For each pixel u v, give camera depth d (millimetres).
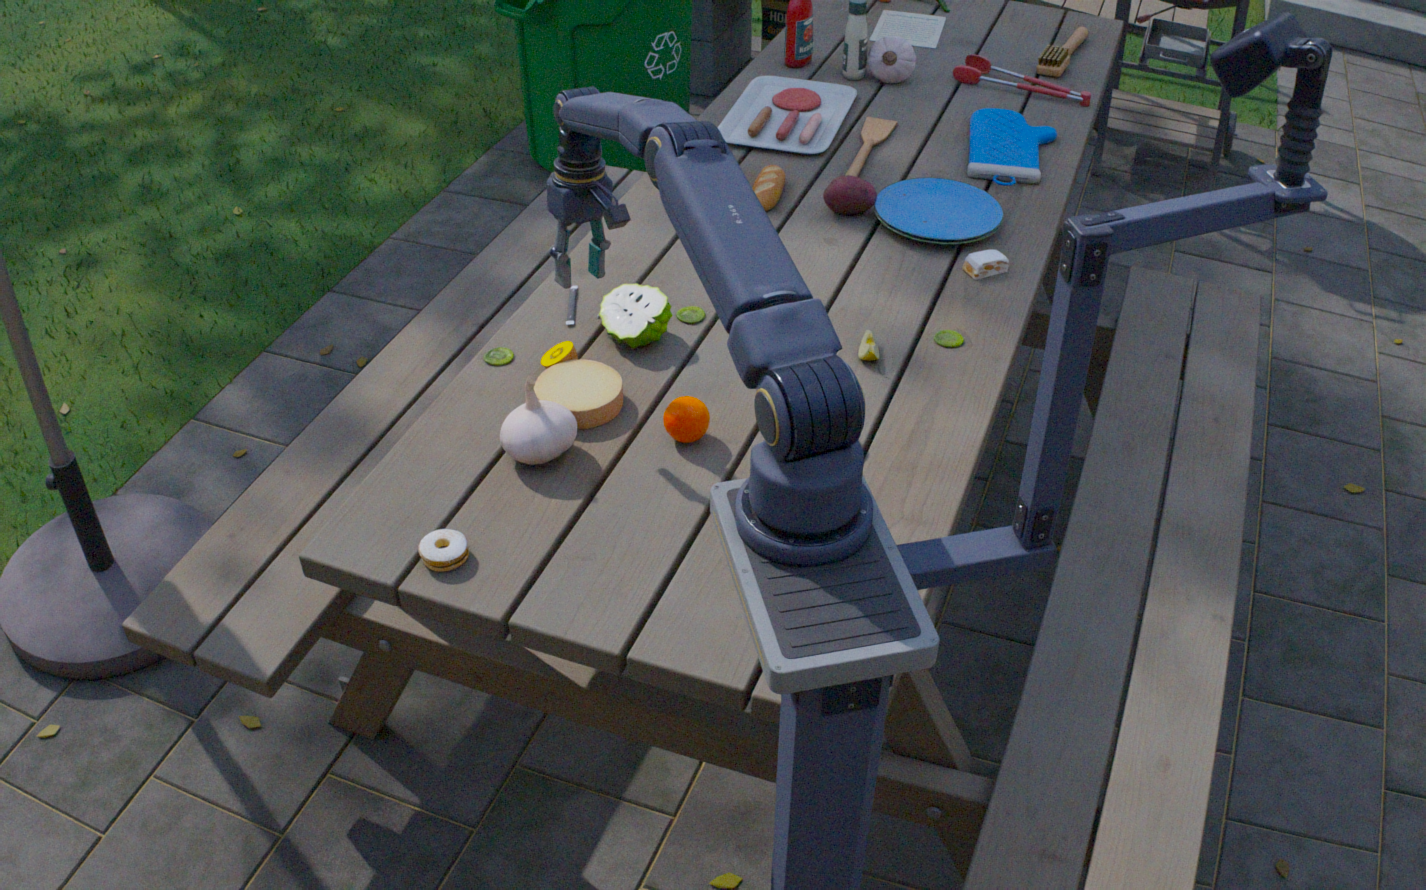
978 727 2329
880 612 1192
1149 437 2270
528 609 1536
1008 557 1284
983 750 2288
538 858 2113
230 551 2037
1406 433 2998
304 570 1616
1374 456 2931
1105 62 2850
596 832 2156
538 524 1651
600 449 1767
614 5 3536
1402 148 4288
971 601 2578
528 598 1550
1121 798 1670
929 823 1788
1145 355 2466
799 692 1204
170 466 2898
